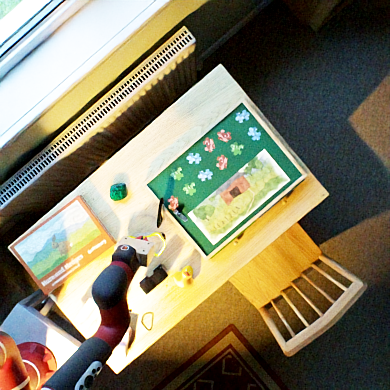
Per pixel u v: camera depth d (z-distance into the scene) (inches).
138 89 62.81
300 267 74.50
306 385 93.62
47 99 55.12
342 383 93.56
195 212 61.21
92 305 61.11
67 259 61.20
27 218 92.43
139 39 57.77
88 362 42.33
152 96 71.89
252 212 61.23
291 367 93.47
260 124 60.69
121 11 54.59
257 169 60.89
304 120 91.17
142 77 62.87
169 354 93.51
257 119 60.39
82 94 59.63
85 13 54.63
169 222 63.05
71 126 63.01
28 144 60.82
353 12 90.14
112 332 46.15
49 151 63.42
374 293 92.67
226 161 60.87
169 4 55.52
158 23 57.84
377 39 90.35
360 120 91.10
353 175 91.61
